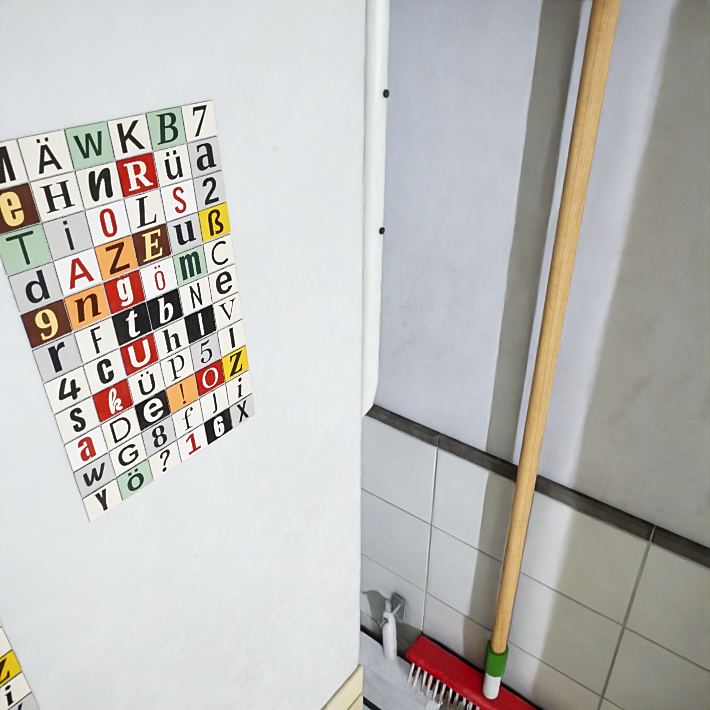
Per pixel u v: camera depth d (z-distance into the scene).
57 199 0.330
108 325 0.376
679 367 0.682
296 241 0.486
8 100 0.299
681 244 0.635
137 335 0.395
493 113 0.704
